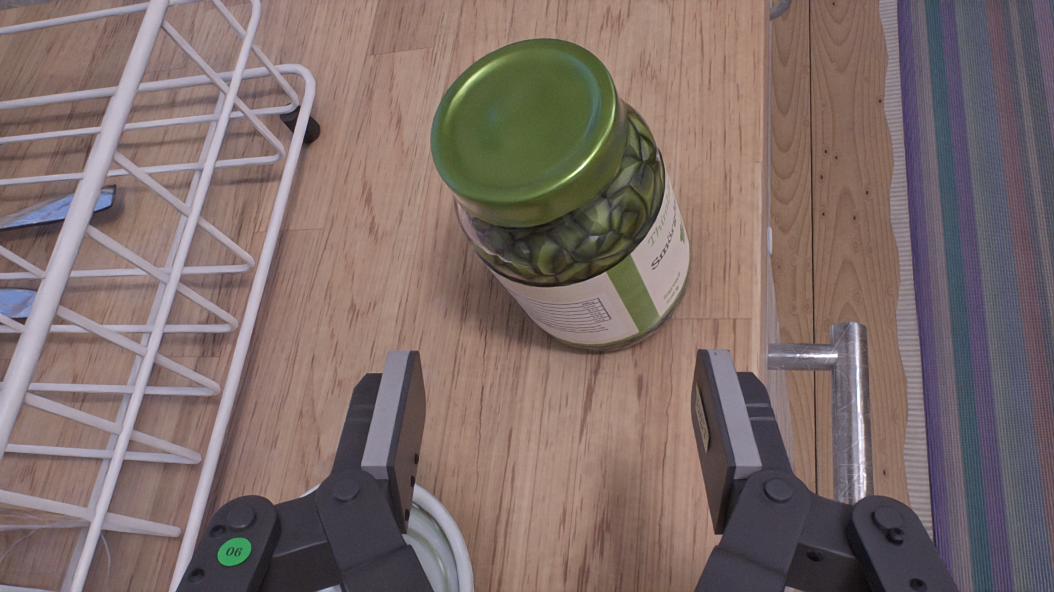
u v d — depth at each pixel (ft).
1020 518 3.384
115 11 1.315
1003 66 4.203
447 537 0.959
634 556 0.952
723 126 1.146
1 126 1.717
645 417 1.014
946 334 3.765
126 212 1.482
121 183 1.519
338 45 1.478
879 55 4.485
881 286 3.974
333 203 1.328
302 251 1.308
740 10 1.217
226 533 0.477
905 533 0.466
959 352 3.716
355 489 0.494
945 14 4.431
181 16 1.668
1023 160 3.977
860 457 1.535
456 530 0.957
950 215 3.983
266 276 1.218
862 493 1.510
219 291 1.331
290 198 1.363
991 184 3.980
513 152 0.775
